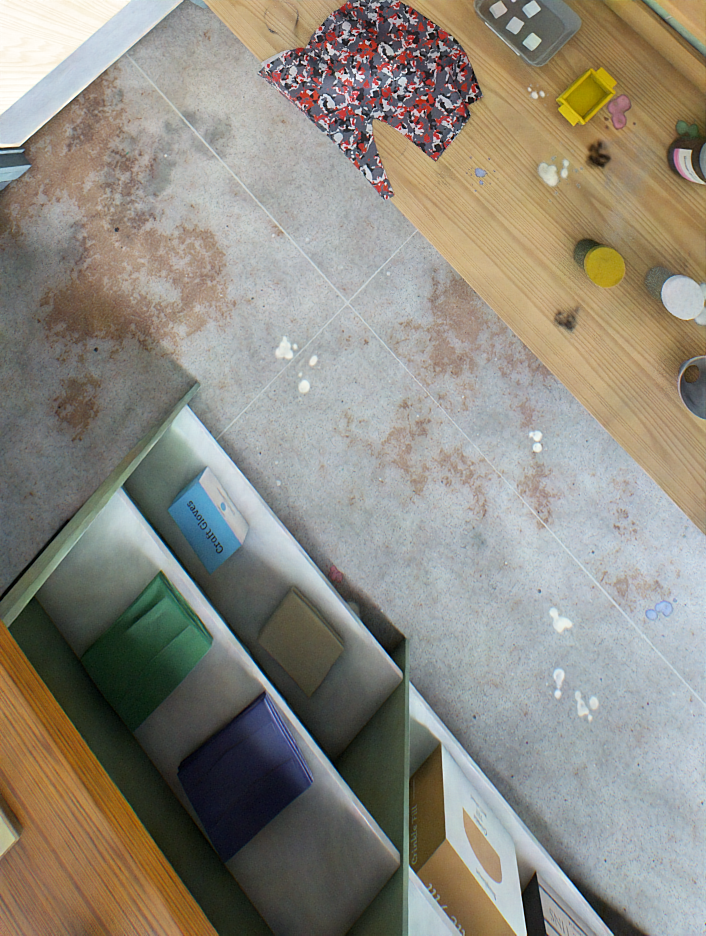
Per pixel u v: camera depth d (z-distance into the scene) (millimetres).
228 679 1182
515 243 970
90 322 1786
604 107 1017
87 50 1757
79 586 1218
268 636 1487
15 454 1711
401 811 1205
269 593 1533
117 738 1139
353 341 1770
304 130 1905
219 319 1786
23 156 1883
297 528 1667
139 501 1580
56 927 781
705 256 964
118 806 827
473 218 979
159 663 1166
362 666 1498
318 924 1101
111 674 1165
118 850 797
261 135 1903
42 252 1830
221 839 1109
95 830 802
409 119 1012
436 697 1581
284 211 1852
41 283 1811
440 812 1322
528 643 1606
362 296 1797
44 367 1760
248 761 1134
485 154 1001
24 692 841
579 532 1661
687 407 867
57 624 1204
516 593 1631
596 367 930
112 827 805
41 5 1431
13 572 1649
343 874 1116
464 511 1674
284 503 1681
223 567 1546
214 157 1889
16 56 1511
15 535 1668
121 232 1841
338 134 1006
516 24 1020
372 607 1626
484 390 1740
